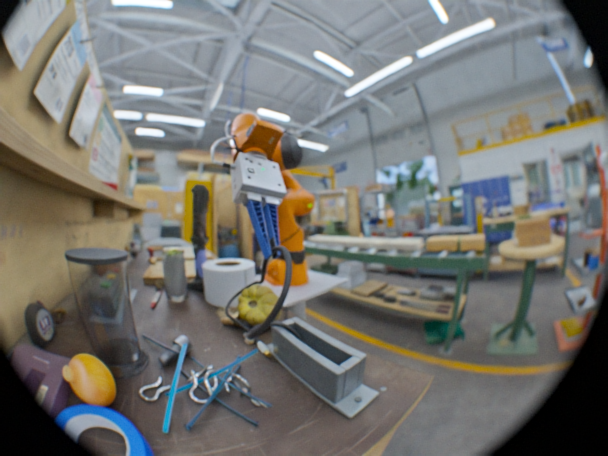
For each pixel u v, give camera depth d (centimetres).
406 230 312.7
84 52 22.5
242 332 32.8
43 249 18.2
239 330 33.5
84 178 28.3
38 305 8.7
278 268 73.0
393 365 19.1
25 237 12.1
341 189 603.9
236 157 40.5
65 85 20.0
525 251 56.9
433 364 77.5
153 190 508.1
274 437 9.1
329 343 20.9
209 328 32.9
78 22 13.7
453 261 99.4
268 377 19.9
